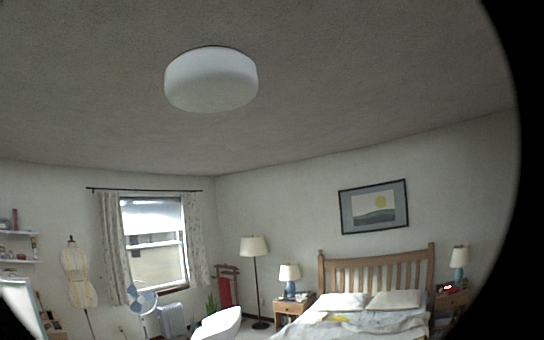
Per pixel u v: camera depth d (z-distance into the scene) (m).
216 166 3.194
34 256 1.712
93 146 1.748
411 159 2.418
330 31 0.709
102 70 0.790
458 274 1.606
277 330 2.728
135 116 1.274
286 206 3.387
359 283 2.510
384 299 1.926
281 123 1.650
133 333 2.397
